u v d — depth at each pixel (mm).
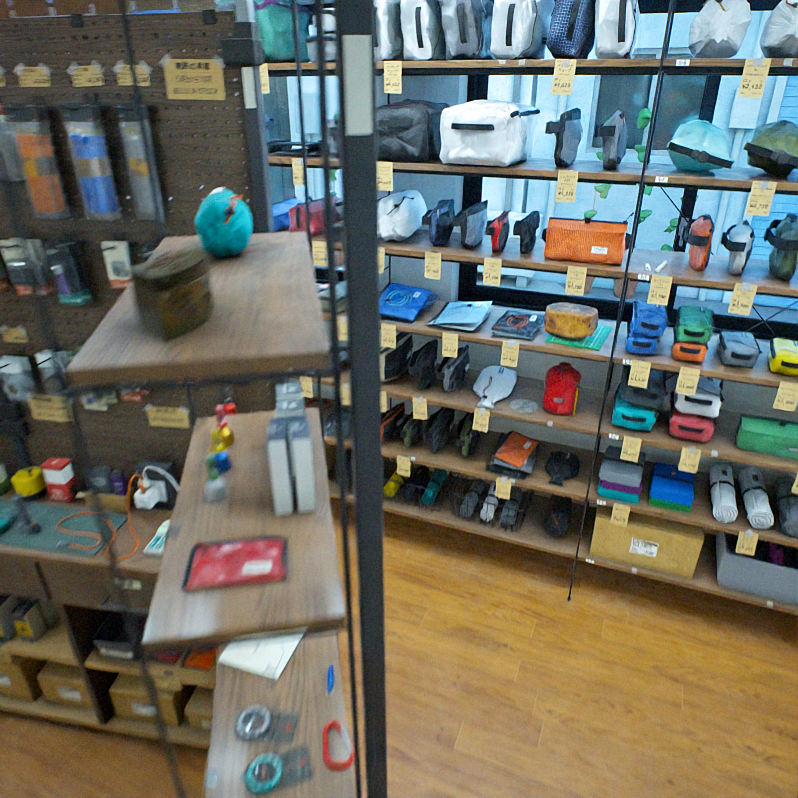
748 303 1685
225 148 1220
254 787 939
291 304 687
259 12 1840
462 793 1713
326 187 495
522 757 1807
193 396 1516
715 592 2116
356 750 837
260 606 734
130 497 1615
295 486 956
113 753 1813
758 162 1644
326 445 2686
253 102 1159
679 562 2152
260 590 758
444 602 2358
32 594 1543
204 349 569
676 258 1919
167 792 1712
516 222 1972
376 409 613
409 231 2087
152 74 1179
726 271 1785
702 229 1753
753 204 1580
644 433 2011
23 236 471
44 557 1450
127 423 1587
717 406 1891
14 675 1816
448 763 1791
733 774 1756
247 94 1155
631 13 1527
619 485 2112
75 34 1169
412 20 1703
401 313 2171
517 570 2514
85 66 1192
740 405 2172
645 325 1853
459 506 2541
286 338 594
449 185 2232
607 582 2452
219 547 817
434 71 1759
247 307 677
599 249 1828
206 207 838
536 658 2124
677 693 1998
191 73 1165
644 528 2144
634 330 1887
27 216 1364
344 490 634
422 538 2693
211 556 800
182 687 1798
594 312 1960
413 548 2635
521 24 1615
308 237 1038
